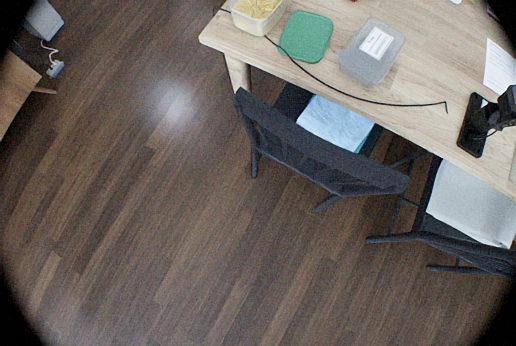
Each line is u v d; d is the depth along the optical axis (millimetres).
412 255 1221
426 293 1172
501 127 511
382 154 1354
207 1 1640
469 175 813
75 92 1487
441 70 634
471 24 680
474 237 802
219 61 1514
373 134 902
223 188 1322
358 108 608
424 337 1117
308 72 628
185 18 1606
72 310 1172
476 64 641
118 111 1444
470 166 567
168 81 1486
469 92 617
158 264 1232
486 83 624
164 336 1146
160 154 1374
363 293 1183
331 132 873
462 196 822
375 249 1234
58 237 1267
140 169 1355
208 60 1517
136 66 1519
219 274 1218
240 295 1193
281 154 889
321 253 1235
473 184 813
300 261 1227
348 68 636
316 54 639
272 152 891
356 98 611
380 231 1255
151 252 1247
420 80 626
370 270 1209
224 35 667
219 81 1479
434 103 603
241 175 1338
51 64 1552
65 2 1707
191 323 1162
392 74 631
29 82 1232
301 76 631
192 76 1491
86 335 1141
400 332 1130
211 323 1161
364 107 608
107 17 1635
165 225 1279
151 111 1439
